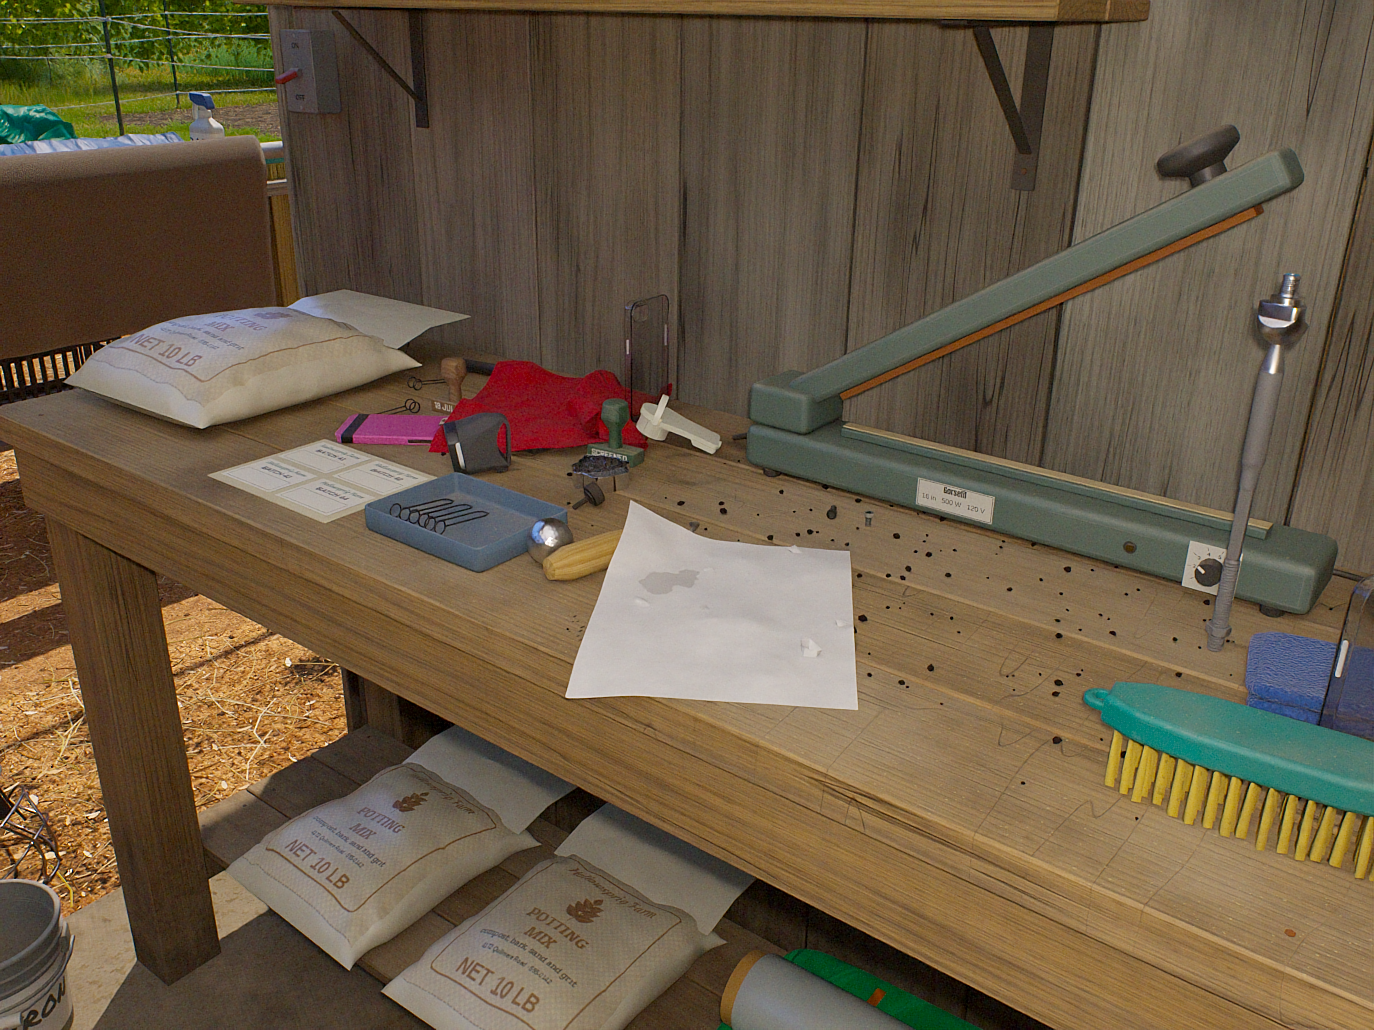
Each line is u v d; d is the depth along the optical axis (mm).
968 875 753
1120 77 1119
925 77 1235
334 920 1553
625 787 951
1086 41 1128
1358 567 1119
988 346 1280
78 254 2801
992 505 1136
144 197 2889
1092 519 1080
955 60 1210
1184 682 914
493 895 1679
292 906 1586
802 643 946
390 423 1412
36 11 17420
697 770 894
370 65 1741
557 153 1572
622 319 1589
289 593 1181
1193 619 1009
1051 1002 756
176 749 1682
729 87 1382
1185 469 1191
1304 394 1103
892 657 942
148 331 1491
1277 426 1126
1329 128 1028
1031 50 1156
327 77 1774
